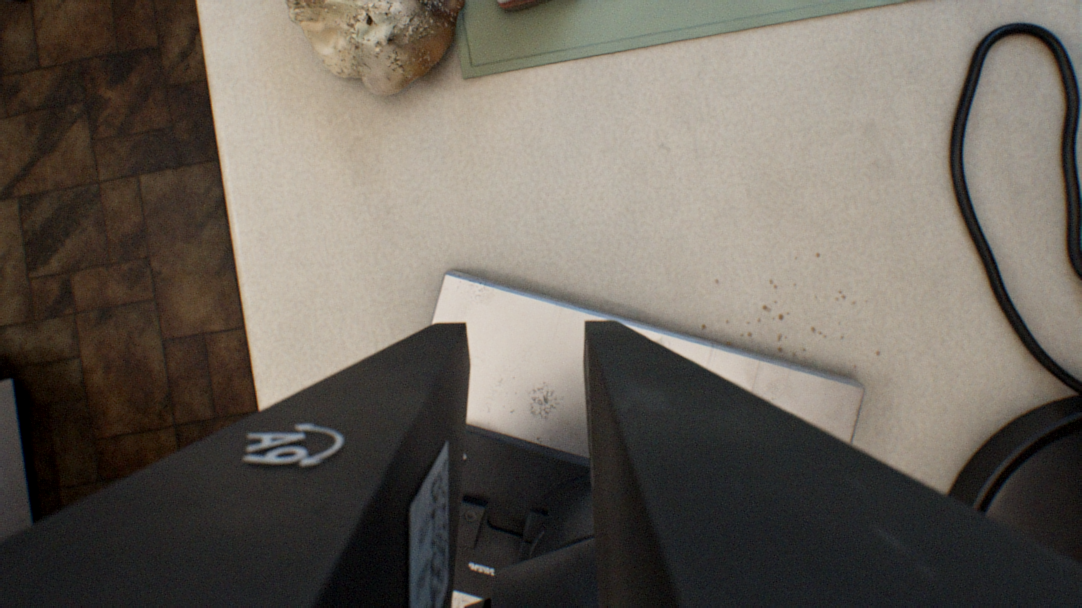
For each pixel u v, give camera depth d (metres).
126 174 1.257
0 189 1.261
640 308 0.384
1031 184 0.382
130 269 1.249
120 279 1.249
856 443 0.378
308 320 0.388
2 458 1.130
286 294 0.389
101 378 1.241
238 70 0.395
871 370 0.379
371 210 0.390
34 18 1.275
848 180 0.384
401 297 0.387
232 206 0.392
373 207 0.390
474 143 0.390
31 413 1.241
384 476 0.057
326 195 0.391
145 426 1.235
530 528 0.345
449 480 0.096
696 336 0.382
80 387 1.241
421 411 0.075
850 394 0.365
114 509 0.051
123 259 1.250
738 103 0.388
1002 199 0.382
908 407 0.378
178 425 1.234
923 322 0.380
